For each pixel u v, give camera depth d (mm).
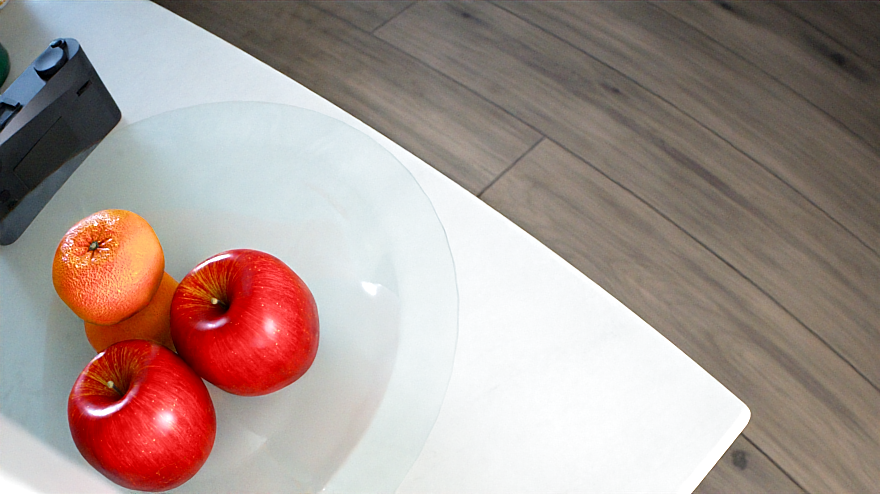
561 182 1362
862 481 1159
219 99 520
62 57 445
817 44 1406
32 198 499
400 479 428
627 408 424
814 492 1165
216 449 445
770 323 1247
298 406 446
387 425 437
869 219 1280
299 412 445
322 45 1526
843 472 1167
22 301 493
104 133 522
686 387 424
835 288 1251
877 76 1370
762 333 1244
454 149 1406
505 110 1421
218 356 382
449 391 438
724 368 1235
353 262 467
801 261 1271
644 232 1317
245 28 1574
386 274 462
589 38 1457
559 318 443
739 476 1187
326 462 436
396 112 1447
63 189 516
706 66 1410
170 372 381
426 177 479
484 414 432
